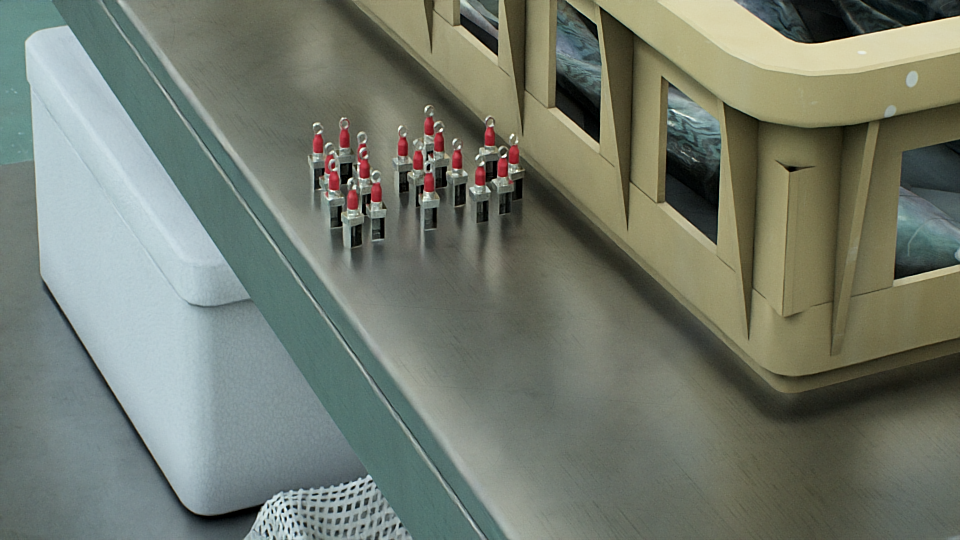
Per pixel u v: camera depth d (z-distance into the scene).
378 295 0.962
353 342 0.948
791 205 0.869
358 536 2.101
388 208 1.023
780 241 0.876
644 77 0.948
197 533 2.180
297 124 1.091
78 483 2.246
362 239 0.994
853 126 0.863
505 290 0.966
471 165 1.058
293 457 2.207
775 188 0.875
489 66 1.068
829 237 0.881
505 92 1.057
